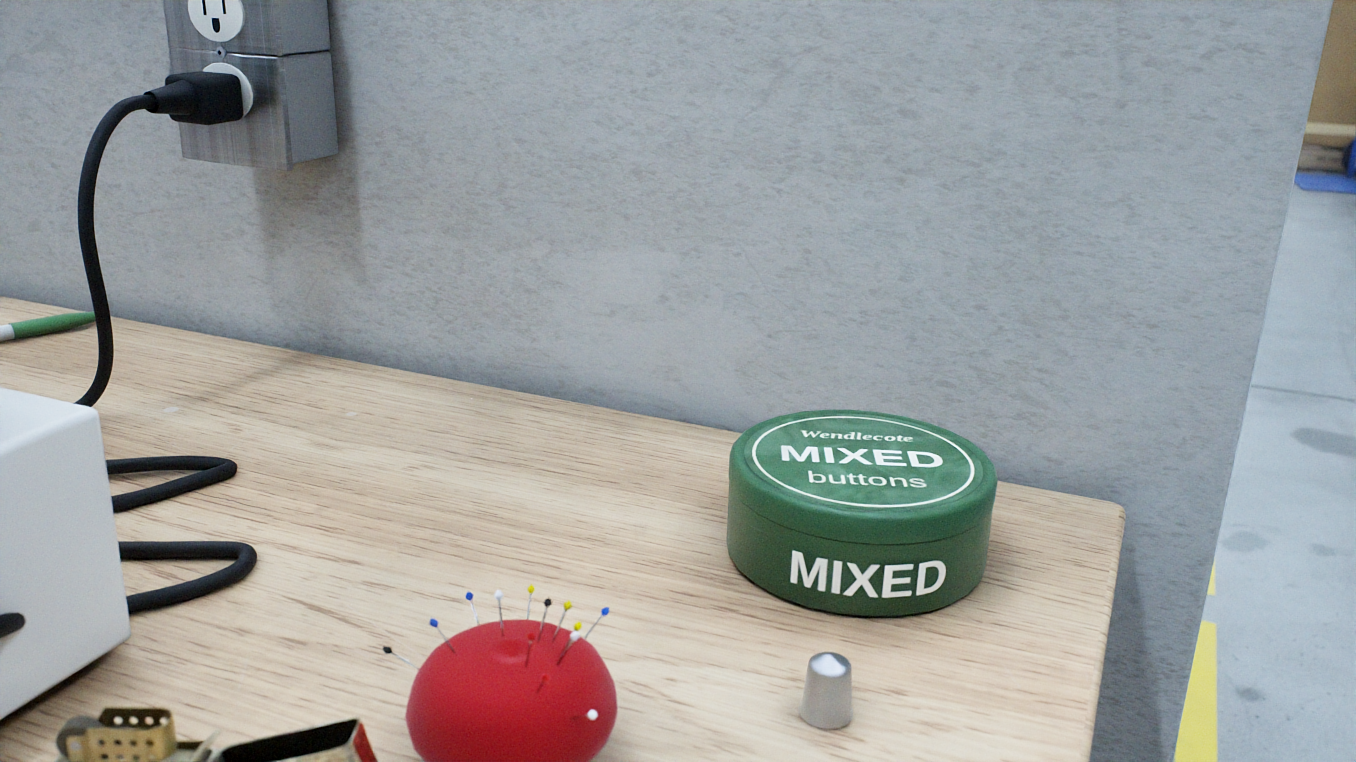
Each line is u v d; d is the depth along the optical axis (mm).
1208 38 482
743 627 433
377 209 664
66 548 372
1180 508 545
